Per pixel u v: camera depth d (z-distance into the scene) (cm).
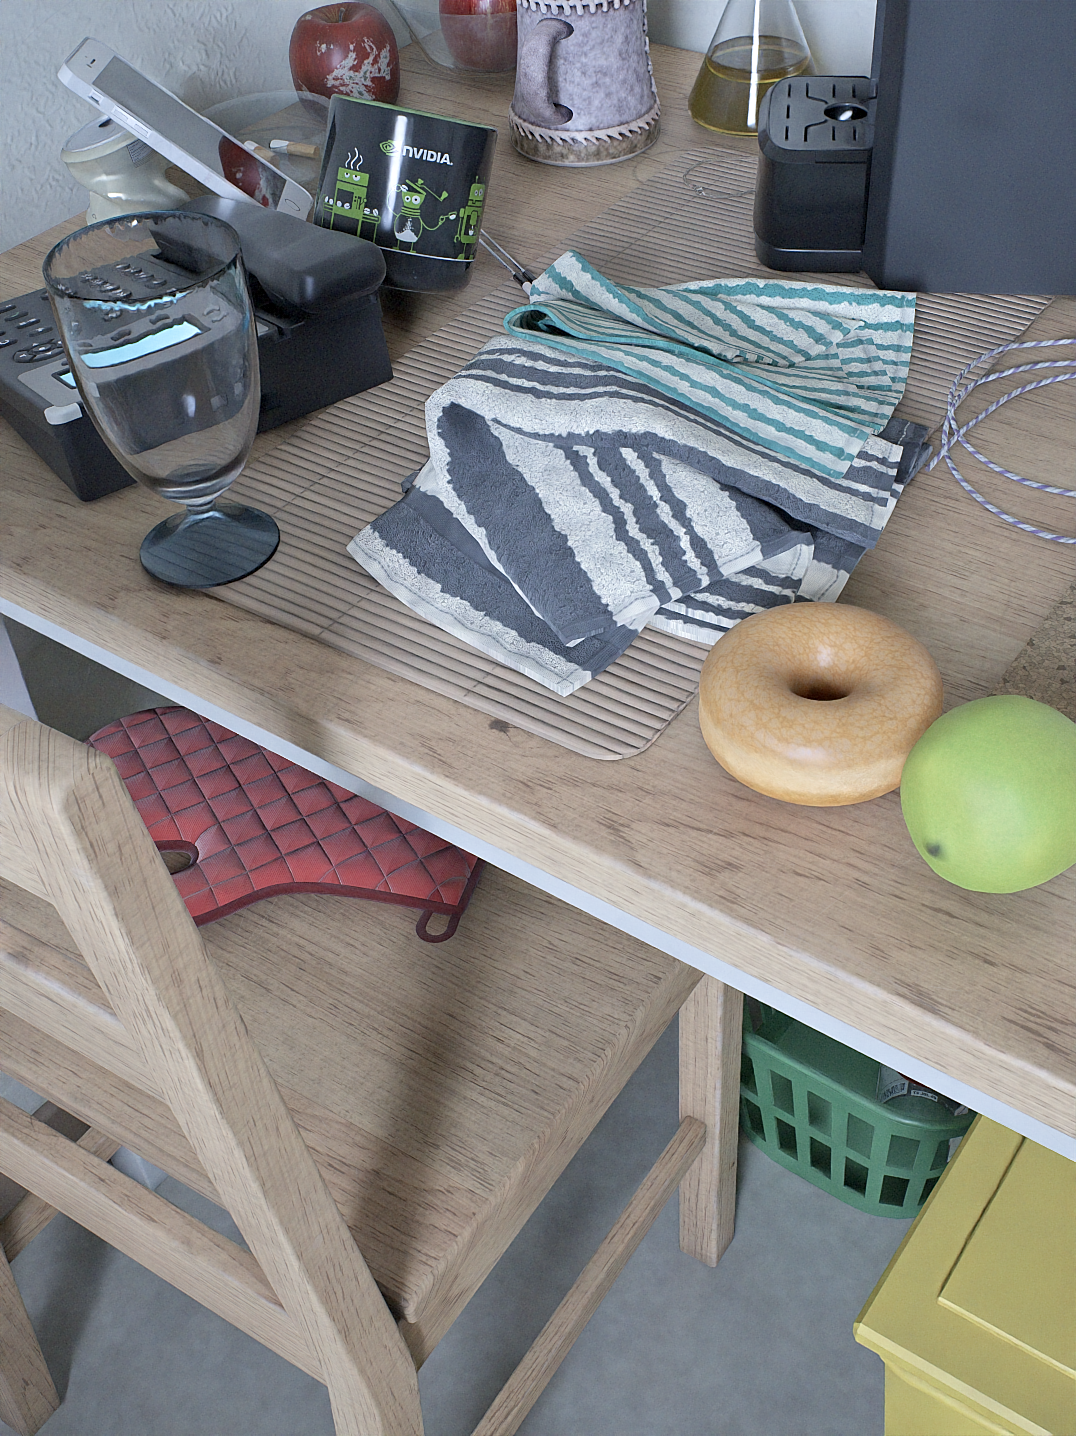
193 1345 127.3
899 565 73.2
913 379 84.2
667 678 67.9
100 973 55.0
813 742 59.7
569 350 75.3
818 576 70.3
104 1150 119.4
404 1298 80.7
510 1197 86.0
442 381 86.7
